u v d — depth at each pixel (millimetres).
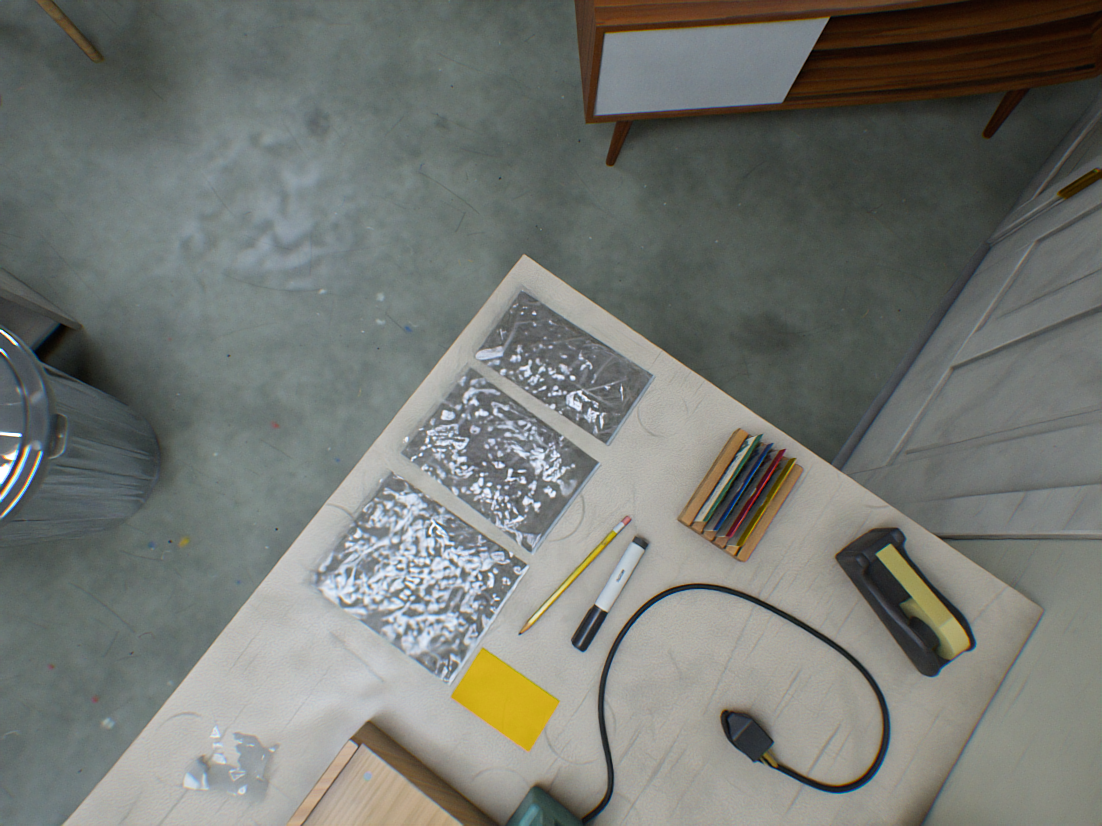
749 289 1775
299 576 763
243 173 1822
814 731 738
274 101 1860
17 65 1866
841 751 735
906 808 726
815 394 1727
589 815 704
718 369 1737
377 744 695
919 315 1765
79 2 1901
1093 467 858
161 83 1865
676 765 731
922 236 1803
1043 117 1863
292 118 1851
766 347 1748
